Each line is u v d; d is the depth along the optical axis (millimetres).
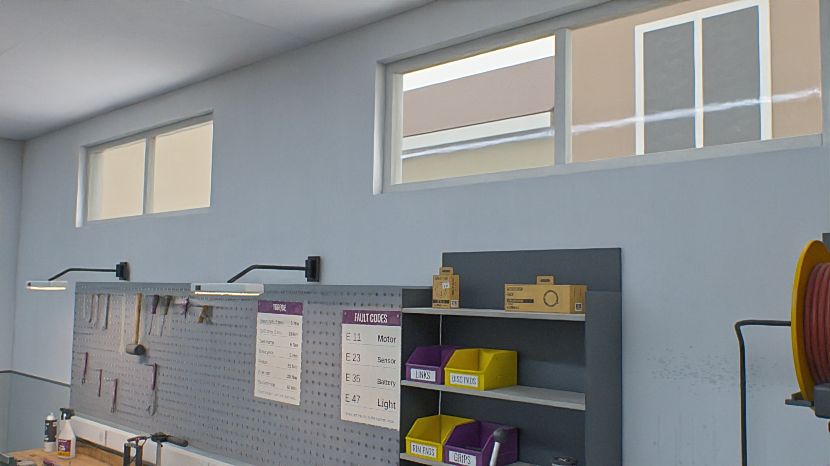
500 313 1983
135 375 3743
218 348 3240
